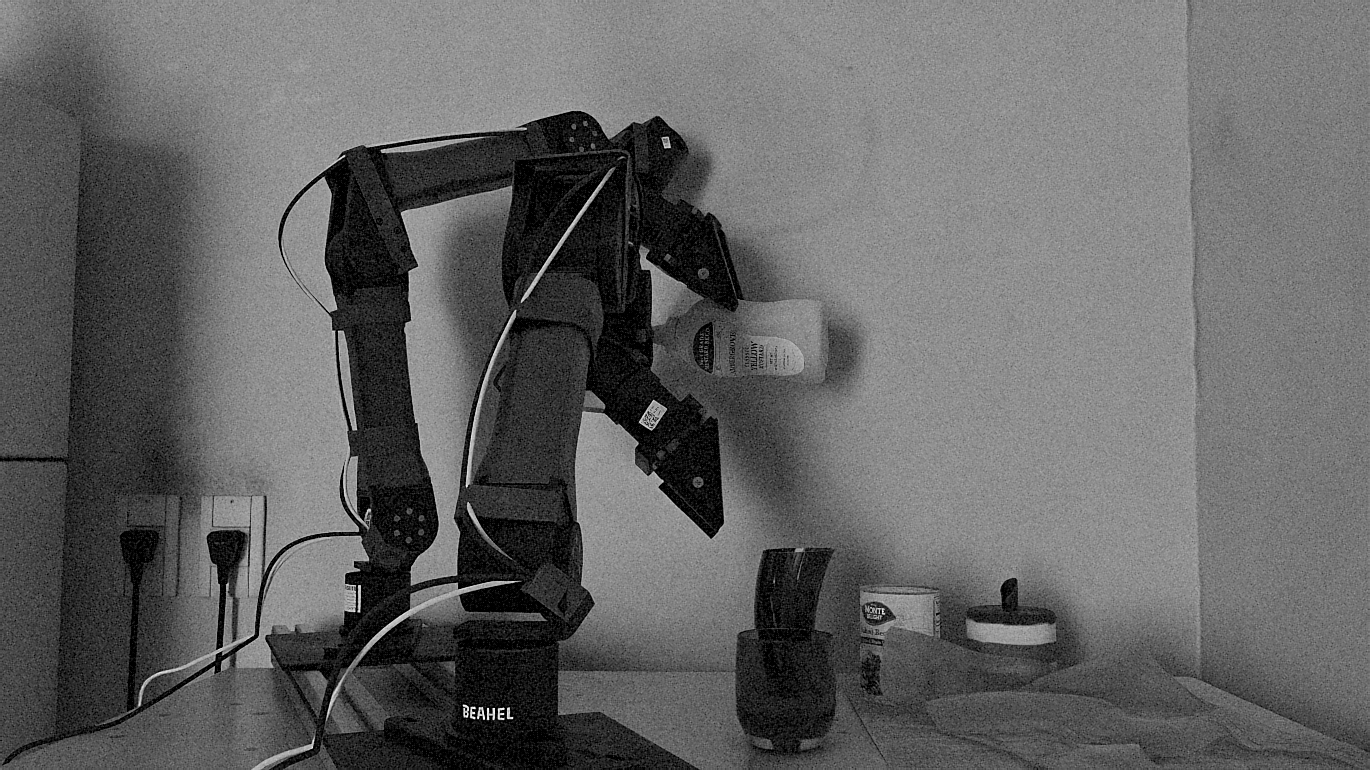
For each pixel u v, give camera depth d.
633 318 1.128
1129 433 1.360
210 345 1.384
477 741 0.663
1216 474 1.302
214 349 1.383
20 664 1.234
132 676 1.328
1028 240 1.377
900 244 1.379
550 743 0.644
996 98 1.390
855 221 1.382
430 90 1.401
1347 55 1.041
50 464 1.289
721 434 1.367
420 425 1.373
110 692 1.358
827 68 1.395
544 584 0.684
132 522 1.363
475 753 0.657
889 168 1.386
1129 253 1.375
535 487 0.721
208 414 1.378
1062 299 1.372
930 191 1.383
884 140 1.388
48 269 1.282
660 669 1.350
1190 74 1.378
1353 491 1.027
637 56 1.400
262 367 1.381
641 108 1.395
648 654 1.351
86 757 0.865
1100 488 1.356
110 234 1.395
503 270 0.868
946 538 1.355
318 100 1.402
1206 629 1.326
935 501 1.358
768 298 1.377
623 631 1.353
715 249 1.217
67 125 1.319
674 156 1.281
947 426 1.364
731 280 1.210
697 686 1.156
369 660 1.026
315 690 0.916
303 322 1.384
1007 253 1.377
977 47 1.394
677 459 1.079
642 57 1.400
